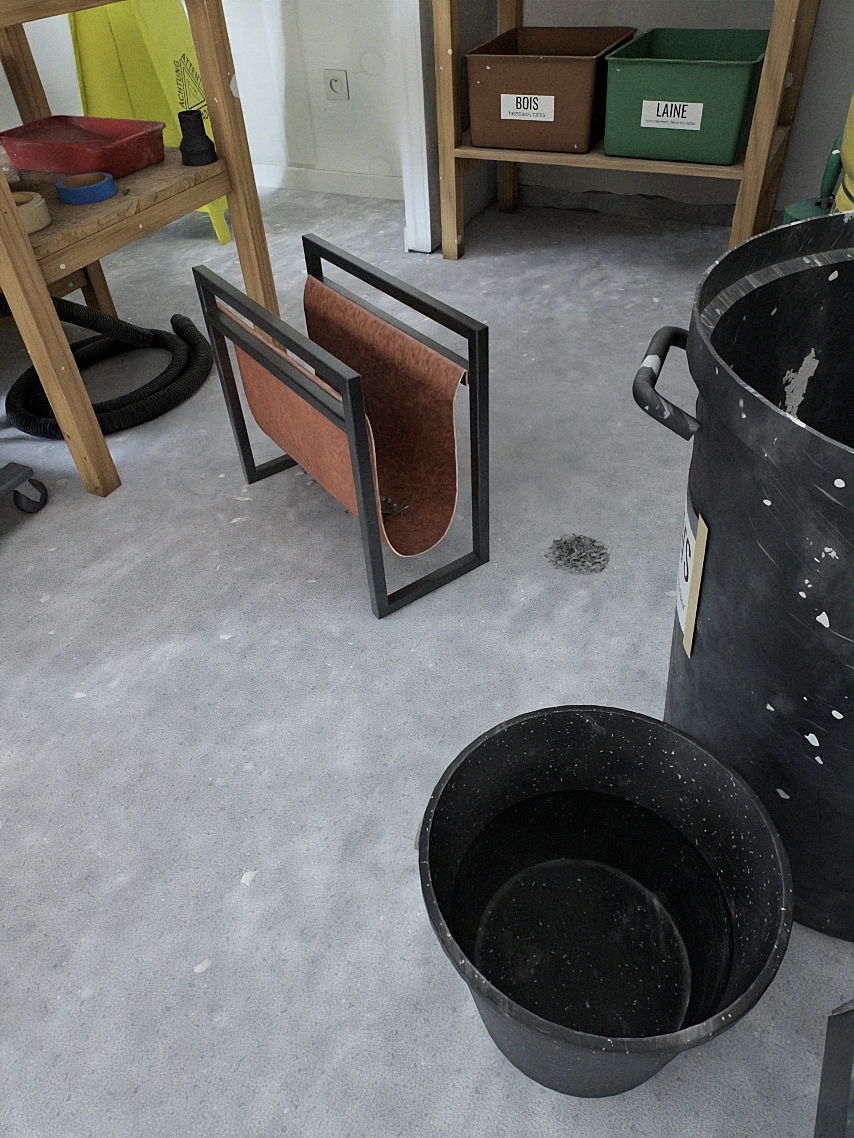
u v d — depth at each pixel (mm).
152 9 2058
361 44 2333
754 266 729
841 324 796
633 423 1518
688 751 689
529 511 1335
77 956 825
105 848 915
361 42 2330
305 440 1195
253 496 1411
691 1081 712
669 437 1476
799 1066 715
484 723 1016
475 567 1232
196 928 840
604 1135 685
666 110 1746
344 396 929
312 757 992
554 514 1325
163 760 1001
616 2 2042
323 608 1189
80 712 1066
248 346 1129
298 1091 723
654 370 669
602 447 1464
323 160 2618
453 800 685
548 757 746
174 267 2252
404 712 1036
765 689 642
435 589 1203
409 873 872
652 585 1186
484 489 1147
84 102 2183
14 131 1541
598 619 1141
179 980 801
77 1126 712
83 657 1141
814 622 562
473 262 2156
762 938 593
